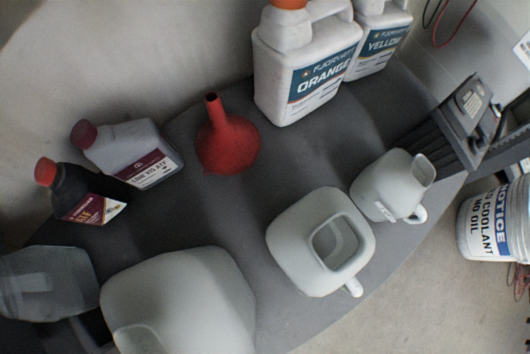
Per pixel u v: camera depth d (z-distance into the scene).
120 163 0.291
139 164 0.324
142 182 0.379
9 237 0.347
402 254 0.382
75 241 0.379
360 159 0.444
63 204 0.243
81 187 0.258
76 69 0.259
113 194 0.343
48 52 0.190
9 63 0.135
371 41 0.363
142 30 0.295
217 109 0.305
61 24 0.174
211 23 0.374
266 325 0.345
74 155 0.405
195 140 0.454
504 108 0.686
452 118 0.249
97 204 0.309
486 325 0.436
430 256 0.575
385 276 0.369
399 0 0.325
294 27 0.235
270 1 0.214
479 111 0.247
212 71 0.506
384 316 0.522
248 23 0.428
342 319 0.527
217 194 0.421
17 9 0.087
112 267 0.368
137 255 0.380
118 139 0.266
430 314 0.506
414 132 0.345
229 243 0.393
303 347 0.501
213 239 0.395
